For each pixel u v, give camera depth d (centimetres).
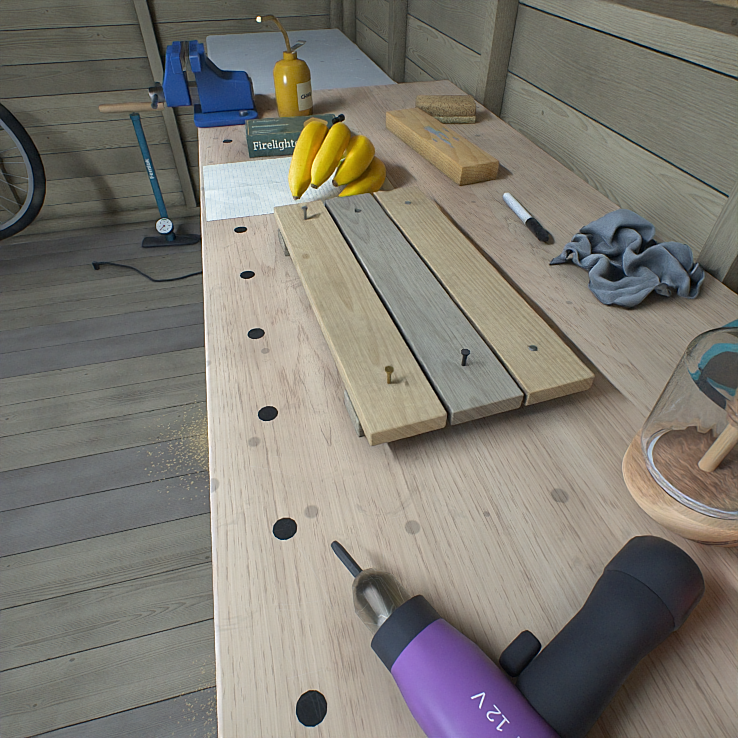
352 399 44.7
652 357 52.7
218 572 36.3
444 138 90.0
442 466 42.9
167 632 118.1
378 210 68.7
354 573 33.2
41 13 203.9
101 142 239.4
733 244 60.9
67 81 220.7
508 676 31.5
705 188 68.7
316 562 36.8
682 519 34.3
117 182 252.8
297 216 67.5
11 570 129.0
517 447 44.3
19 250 243.3
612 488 41.3
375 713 30.1
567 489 41.2
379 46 196.8
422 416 41.9
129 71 223.8
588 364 52.0
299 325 56.8
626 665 28.6
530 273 64.3
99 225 259.9
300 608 34.5
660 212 76.9
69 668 112.7
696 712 30.0
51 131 231.6
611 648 28.7
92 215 259.7
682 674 31.5
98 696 108.8
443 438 45.1
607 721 29.7
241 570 36.4
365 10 206.7
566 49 91.4
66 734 103.9
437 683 26.8
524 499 40.5
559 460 43.3
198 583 126.4
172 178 257.9
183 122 242.3
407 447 44.3
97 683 110.6
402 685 28.1
